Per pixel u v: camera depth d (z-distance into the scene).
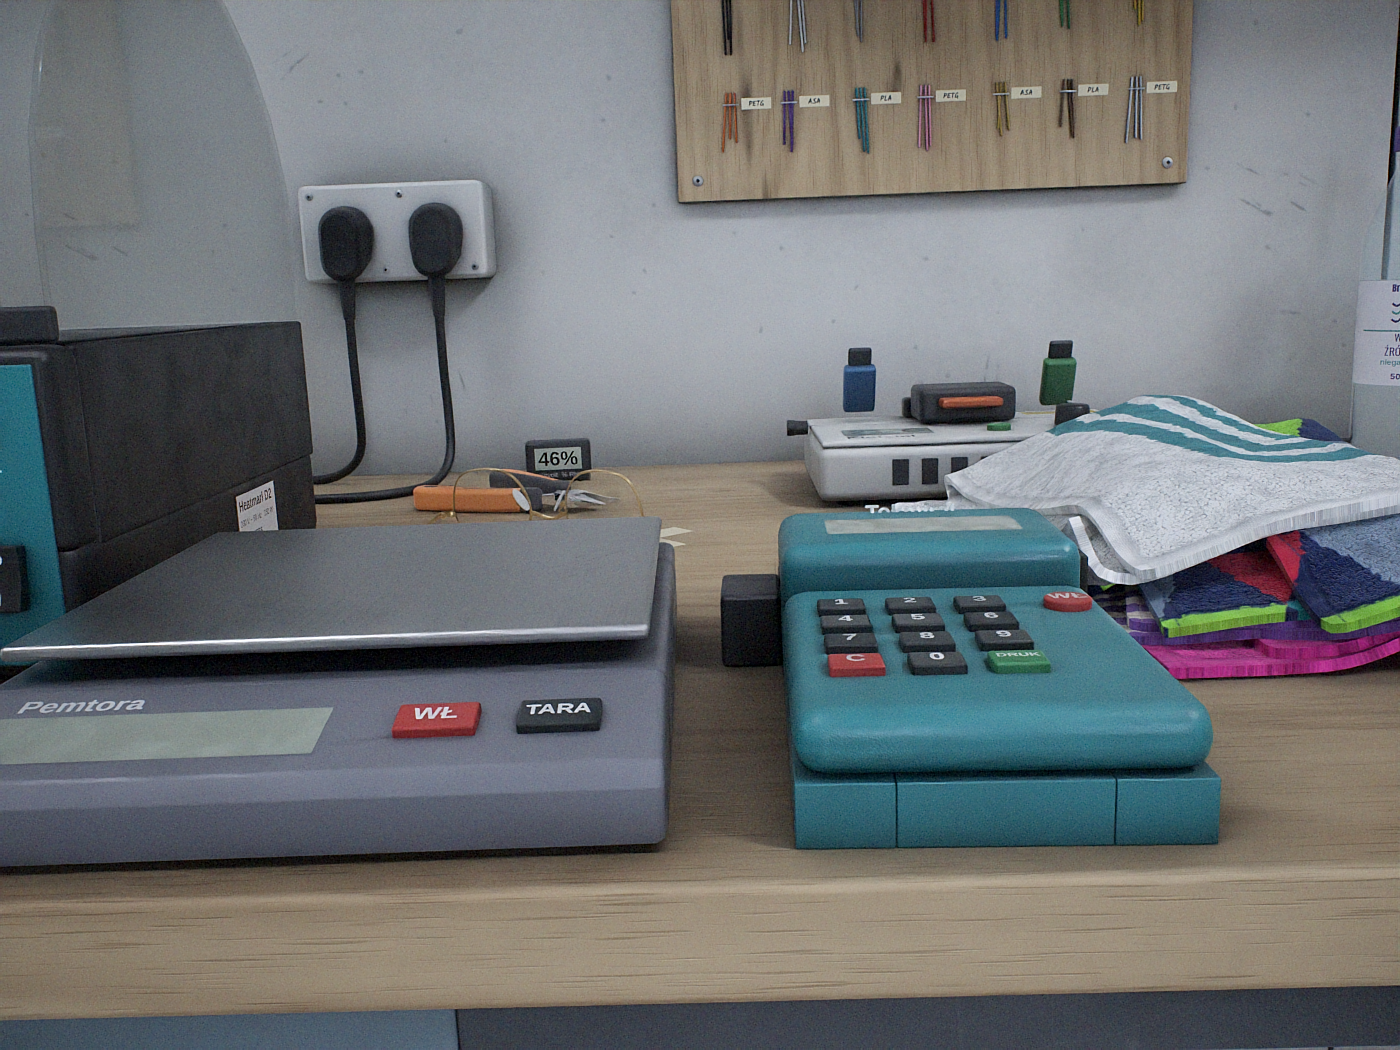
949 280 0.952
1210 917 0.297
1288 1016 0.345
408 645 0.361
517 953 0.301
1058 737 0.305
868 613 0.396
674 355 0.966
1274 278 0.948
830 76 0.915
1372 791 0.336
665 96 0.929
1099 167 0.924
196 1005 0.305
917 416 0.833
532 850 0.319
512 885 0.301
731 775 0.363
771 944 0.300
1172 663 0.432
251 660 0.380
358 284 0.959
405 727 0.327
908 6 0.905
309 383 0.974
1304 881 0.294
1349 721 0.386
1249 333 0.956
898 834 0.312
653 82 0.927
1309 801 0.331
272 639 0.361
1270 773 0.350
